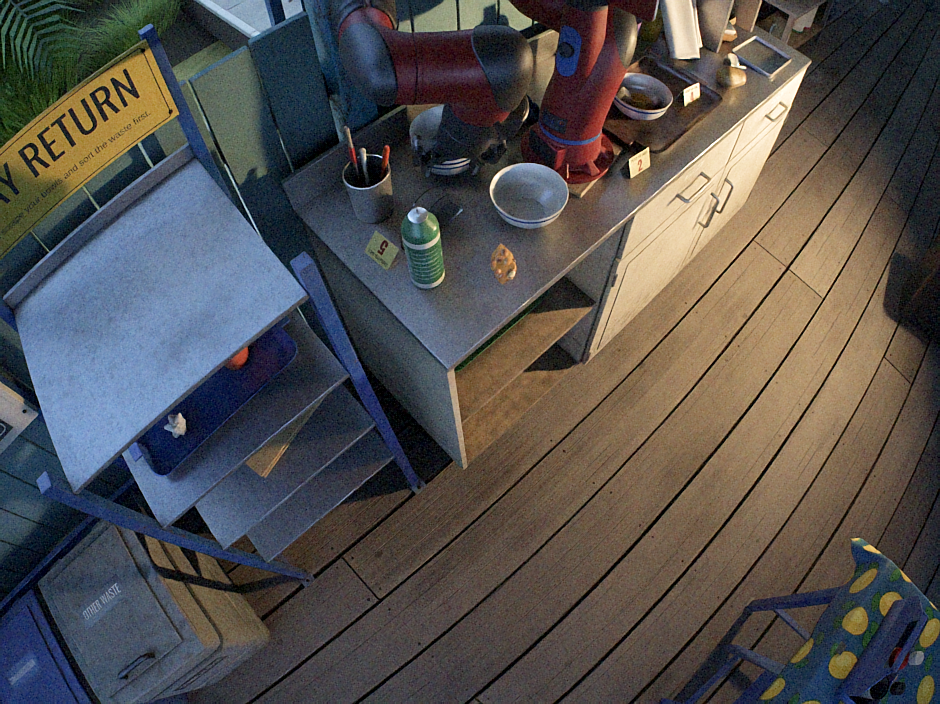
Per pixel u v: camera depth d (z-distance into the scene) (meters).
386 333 1.251
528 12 1.020
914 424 1.771
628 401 1.862
